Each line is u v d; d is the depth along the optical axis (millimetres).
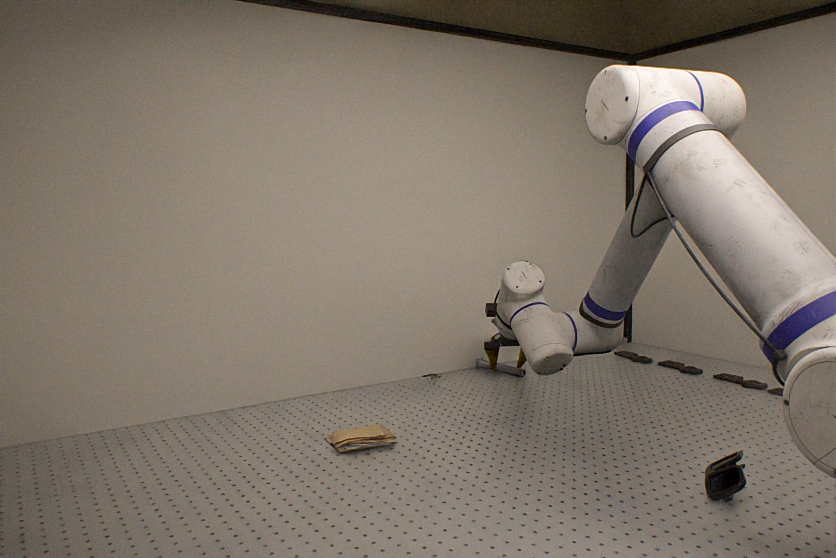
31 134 1289
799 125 1729
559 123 2017
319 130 1605
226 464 1199
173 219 1441
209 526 963
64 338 1347
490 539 910
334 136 1627
